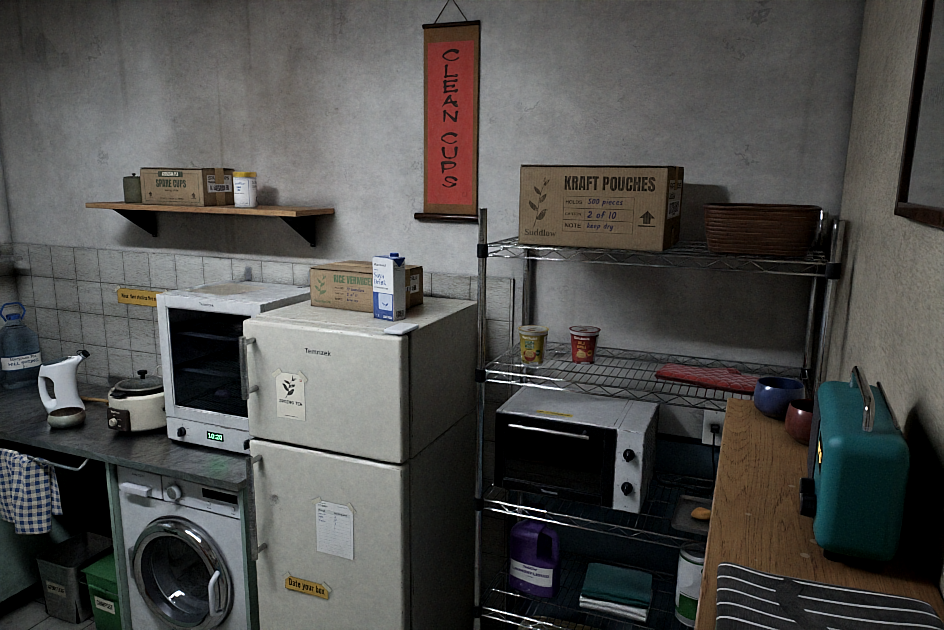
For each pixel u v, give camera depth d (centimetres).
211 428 248.3
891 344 111.5
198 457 244.3
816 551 82.2
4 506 265.9
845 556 81.2
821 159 196.4
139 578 252.5
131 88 286.1
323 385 200.2
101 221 306.3
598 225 185.2
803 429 112.3
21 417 281.2
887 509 75.5
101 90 292.4
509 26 222.8
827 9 189.3
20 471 256.2
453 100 233.6
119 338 314.3
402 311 207.6
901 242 111.3
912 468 91.3
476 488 206.4
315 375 200.6
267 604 224.8
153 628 261.6
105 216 304.8
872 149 149.4
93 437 261.2
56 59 298.8
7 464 261.3
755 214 171.2
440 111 236.1
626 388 184.4
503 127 229.6
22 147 316.5
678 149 210.3
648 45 208.1
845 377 157.1
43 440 257.8
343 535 207.3
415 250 250.3
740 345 213.9
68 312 323.8
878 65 152.0
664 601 238.8
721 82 202.5
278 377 205.7
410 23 235.2
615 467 195.3
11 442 282.9
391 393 191.9
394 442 194.5
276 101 260.9
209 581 234.0
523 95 225.2
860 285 148.2
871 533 76.6
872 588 74.9
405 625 206.5
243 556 232.7
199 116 275.7
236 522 235.2
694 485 224.4
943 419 79.7
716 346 216.7
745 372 202.0
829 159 195.7
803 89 194.9
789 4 192.4
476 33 226.5
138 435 263.7
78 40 292.2
